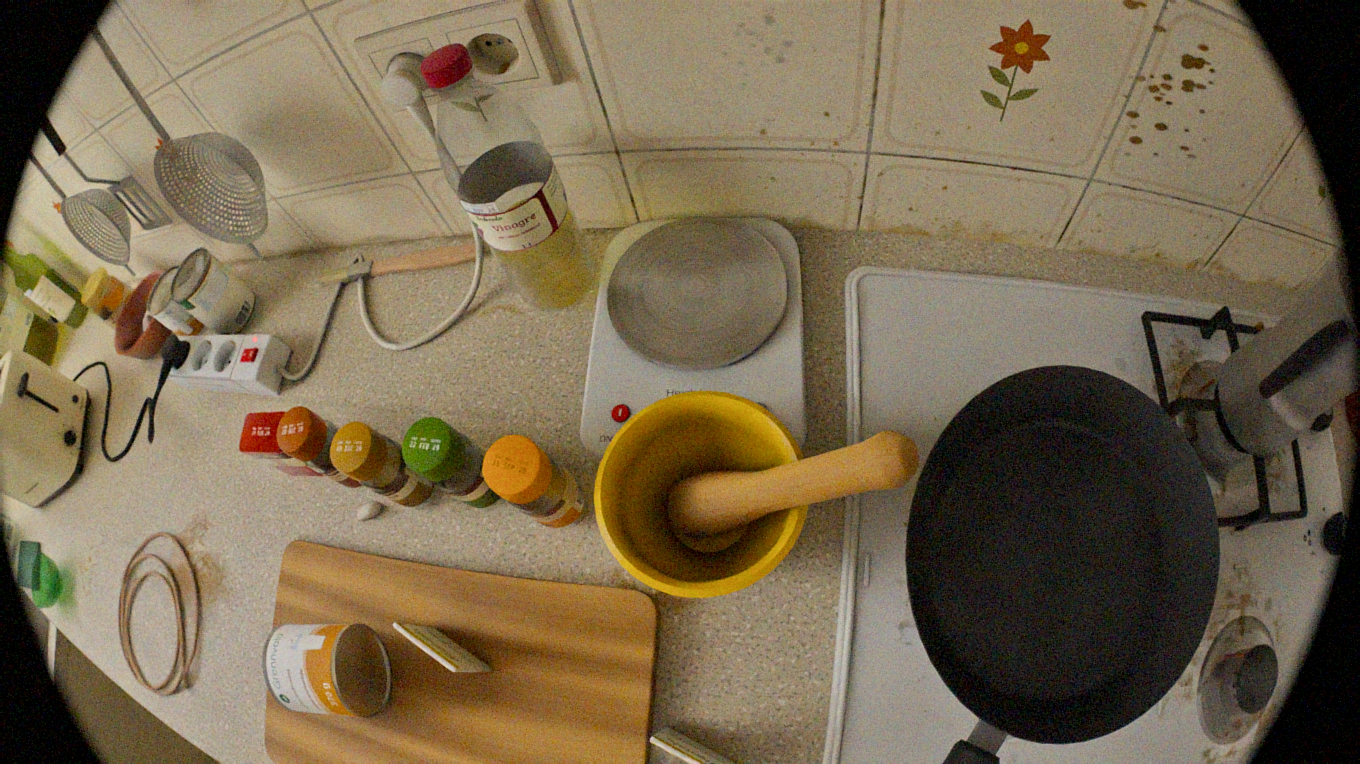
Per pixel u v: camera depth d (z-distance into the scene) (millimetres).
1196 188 362
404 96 377
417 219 574
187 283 521
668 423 402
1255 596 314
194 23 309
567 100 421
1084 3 259
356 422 399
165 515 517
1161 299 438
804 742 364
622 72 392
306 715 393
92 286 586
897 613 382
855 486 292
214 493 517
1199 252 431
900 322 471
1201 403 352
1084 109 338
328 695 335
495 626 411
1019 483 355
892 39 333
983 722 271
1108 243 463
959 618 328
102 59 310
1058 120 356
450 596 424
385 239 610
